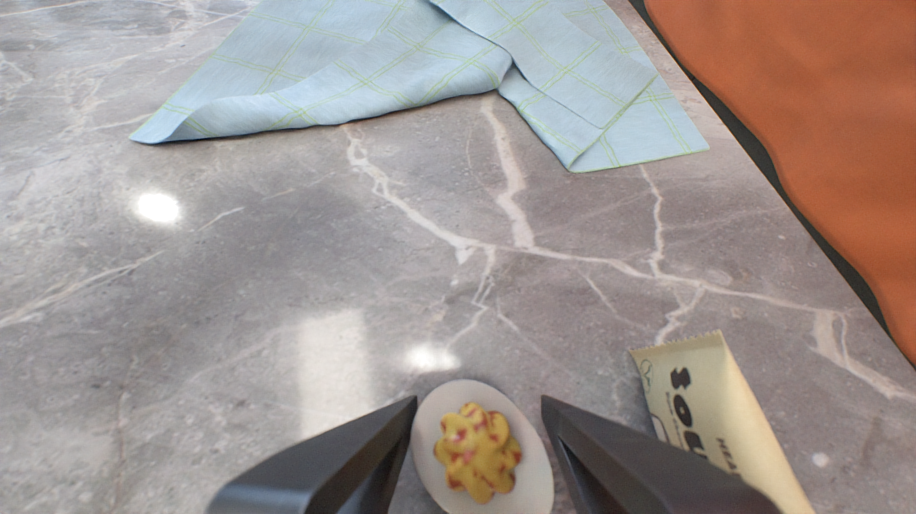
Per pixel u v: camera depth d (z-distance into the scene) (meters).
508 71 0.229
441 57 0.224
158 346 0.146
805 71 0.183
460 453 0.107
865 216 0.166
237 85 0.214
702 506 0.056
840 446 0.140
